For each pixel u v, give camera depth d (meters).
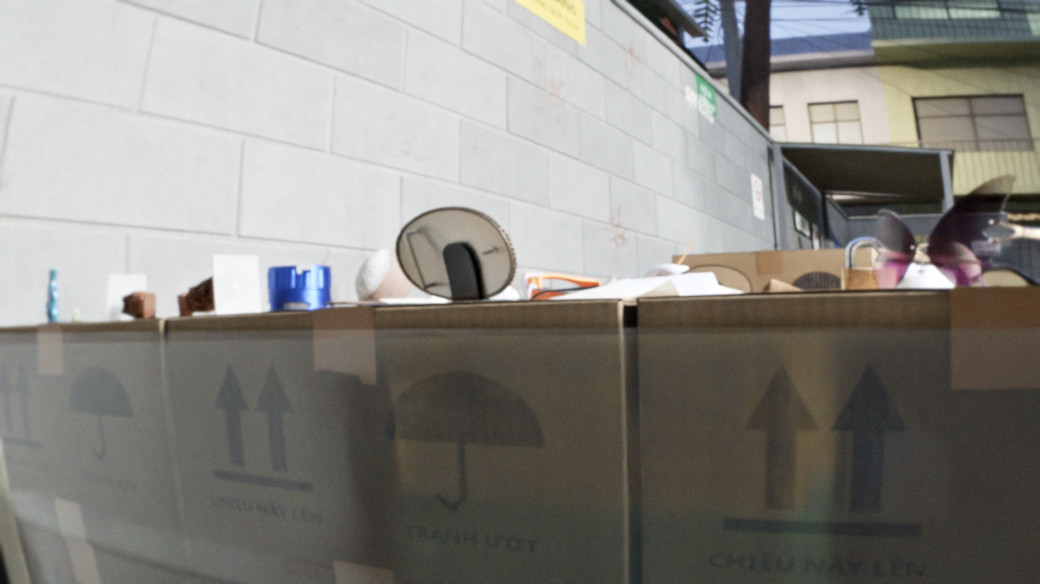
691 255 1.655
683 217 3.018
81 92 0.844
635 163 2.583
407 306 0.469
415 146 1.516
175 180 1.004
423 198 1.543
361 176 1.371
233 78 1.082
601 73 2.351
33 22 0.753
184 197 1.021
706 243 3.285
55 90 0.807
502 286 0.490
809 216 5.832
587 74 2.260
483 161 1.743
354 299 1.362
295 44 1.193
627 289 0.741
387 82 1.424
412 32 1.487
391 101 1.441
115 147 0.905
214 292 0.674
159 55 0.949
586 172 2.235
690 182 3.117
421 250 0.523
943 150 4.093
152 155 0.963
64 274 0.853
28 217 0.799
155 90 0.953
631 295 0.716
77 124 0.846
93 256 0.892
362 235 1.378
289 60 1.186
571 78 2.160
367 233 1.390
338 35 1.287
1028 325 0.335
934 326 0.354
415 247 0.524
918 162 4.579
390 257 1.194
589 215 2.246
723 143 3.629
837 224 7.402
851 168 5.068
